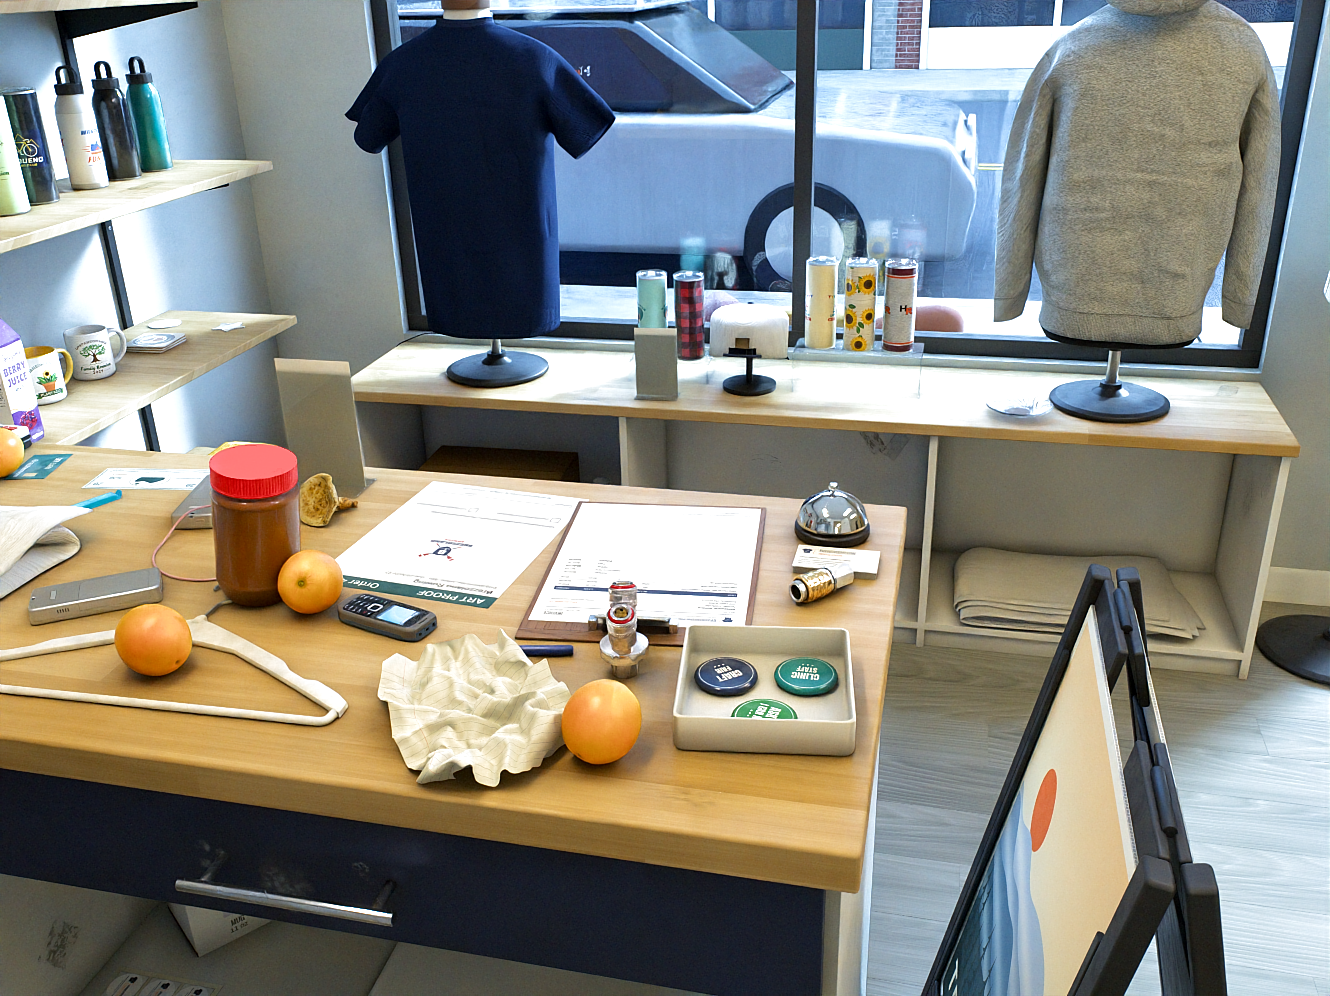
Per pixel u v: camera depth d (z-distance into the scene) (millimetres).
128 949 1474
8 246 1968
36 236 2026
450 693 1053
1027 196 2546
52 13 2503
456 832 957
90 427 2187
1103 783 1112
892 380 2905
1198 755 2464
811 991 951
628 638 1057
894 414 2691
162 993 1408
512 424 3339
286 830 1018
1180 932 1052
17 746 1040
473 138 2704
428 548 1351
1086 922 1049
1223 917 2053
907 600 2948
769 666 1103
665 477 3261
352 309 3323
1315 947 1986
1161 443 2526
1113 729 1134
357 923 1044
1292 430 2856
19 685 1113
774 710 1024
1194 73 2329
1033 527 3099
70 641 1170
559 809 929
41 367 2270
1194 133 2356
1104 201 2442
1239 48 2330
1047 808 1295
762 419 2718
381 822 973
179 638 1101
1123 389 2693
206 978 1428
